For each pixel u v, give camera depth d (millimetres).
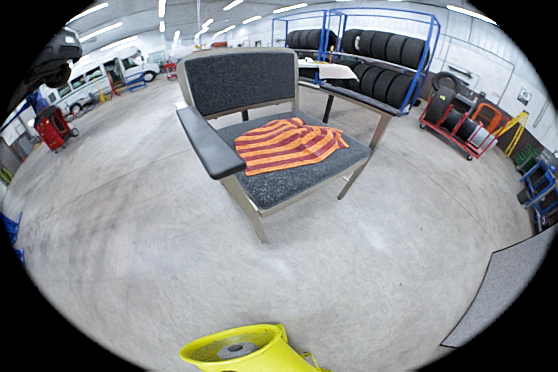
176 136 1379
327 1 3006
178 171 1041
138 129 1545
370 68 1832
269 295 516
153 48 5833
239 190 286
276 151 495
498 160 1529
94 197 787
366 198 924
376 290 503
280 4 3871
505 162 1542
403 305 399
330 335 331
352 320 388
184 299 445
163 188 923
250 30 8156
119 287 380
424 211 833
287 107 1879
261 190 391
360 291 511
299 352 254
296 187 404
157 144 1287
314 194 943
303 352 253
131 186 910
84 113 3254
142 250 597
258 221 430
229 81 484
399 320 328
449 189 973
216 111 545
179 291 473
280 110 1799
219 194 919
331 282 563
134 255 562
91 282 313
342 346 263
